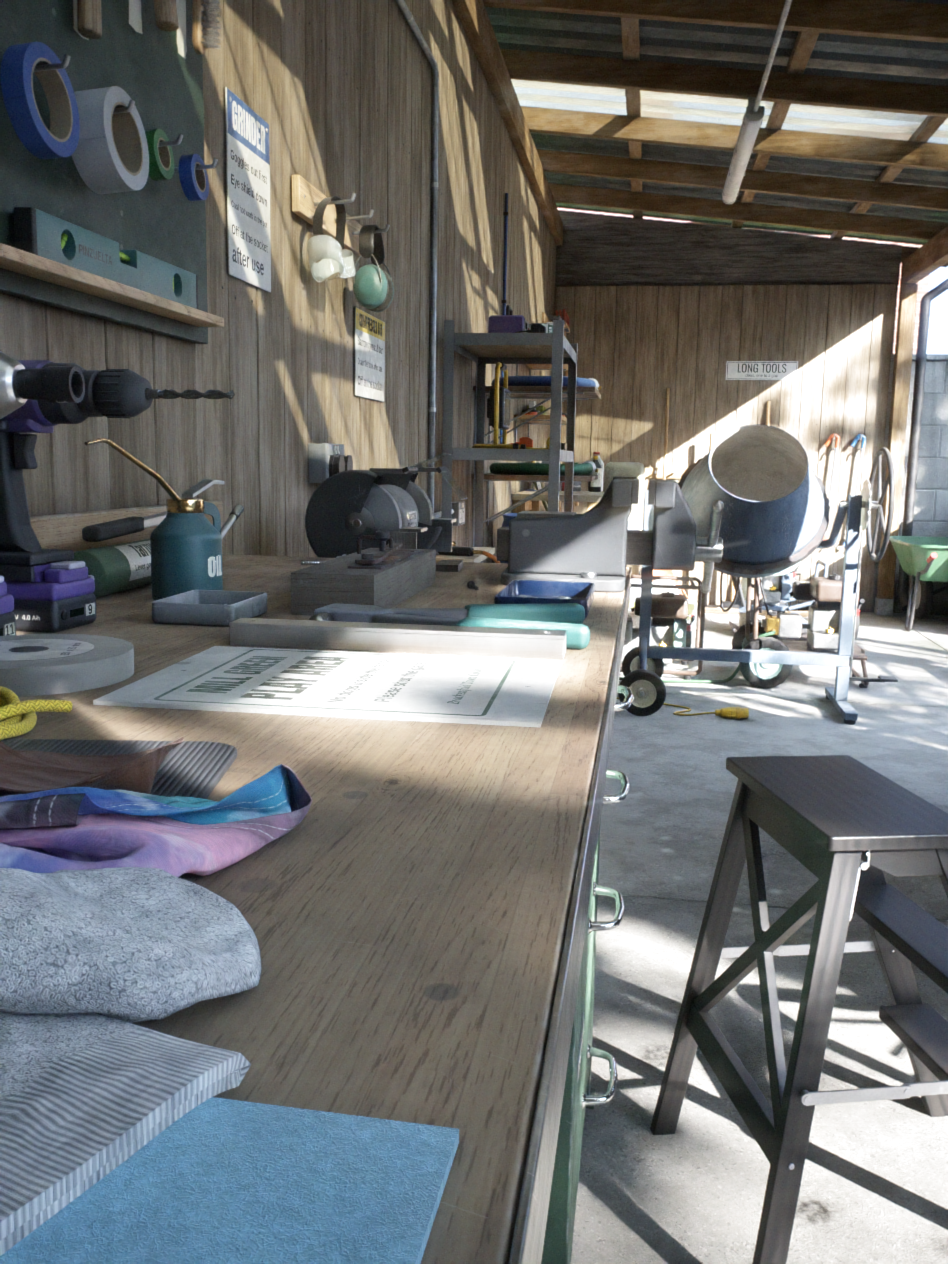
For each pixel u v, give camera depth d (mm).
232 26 1852
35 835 413
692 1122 1791
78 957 305
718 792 3582
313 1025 326
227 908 380
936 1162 1699
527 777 583
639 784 3655
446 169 3754
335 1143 263
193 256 1681
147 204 1523
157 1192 245
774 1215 1348
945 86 4594
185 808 466
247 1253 227
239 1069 291
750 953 1531
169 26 1455
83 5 1297
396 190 3050
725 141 5502
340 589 1148
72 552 1071
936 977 1414
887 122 5315
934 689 5292
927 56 4428
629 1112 1815
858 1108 1838
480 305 4605
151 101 1522
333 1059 308
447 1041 318
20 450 1022
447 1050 314
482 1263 231
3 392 862
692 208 7076
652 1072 1935
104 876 380
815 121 5405
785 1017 2135
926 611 7596
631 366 7977
